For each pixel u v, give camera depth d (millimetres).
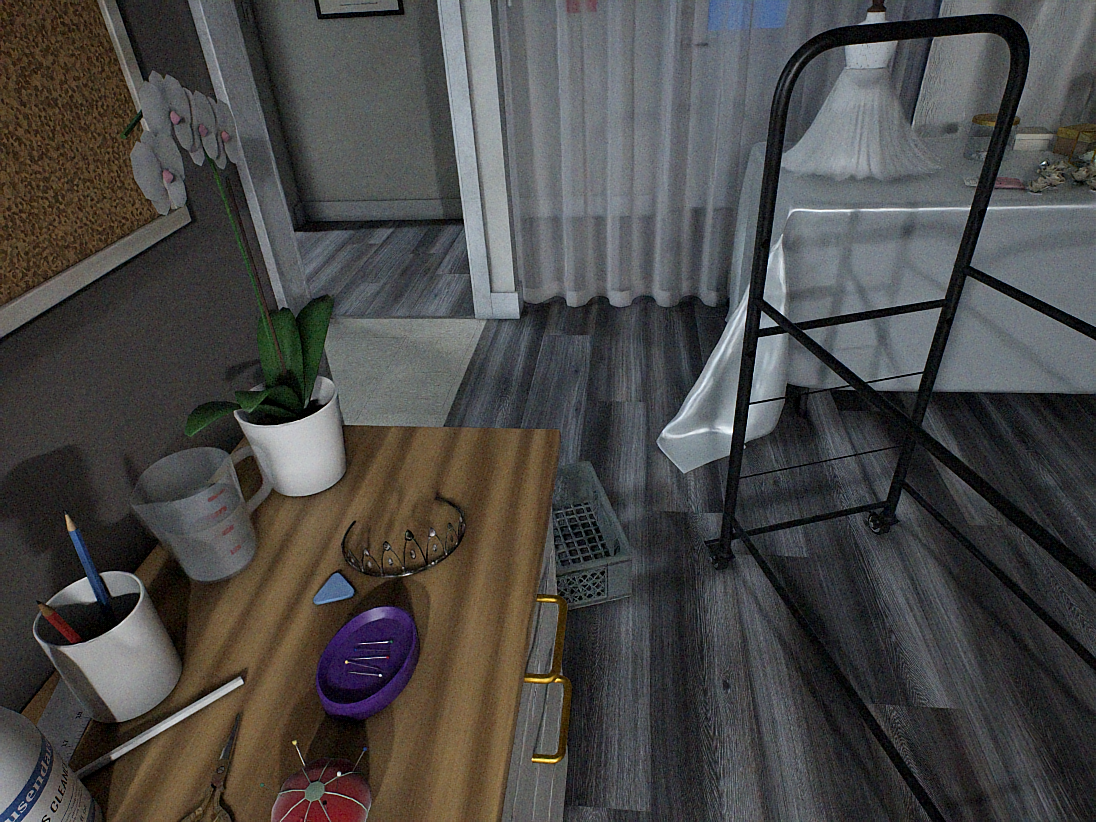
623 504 2098
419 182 4372
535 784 855
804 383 2311
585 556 1927
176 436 824
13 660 611
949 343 2154
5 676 603
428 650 630
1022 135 2313
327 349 3048
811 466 2199
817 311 2146
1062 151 2267
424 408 2605
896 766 1189
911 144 2178
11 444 605
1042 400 2432
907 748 1427
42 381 636
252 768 546
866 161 2129
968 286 2048
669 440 2331
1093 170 2027
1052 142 2404
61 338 656
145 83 488
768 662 1614
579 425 2458
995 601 1724
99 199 681
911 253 2012
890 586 1781
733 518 1709
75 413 674
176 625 670
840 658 1613
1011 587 1493
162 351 797
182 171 523
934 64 2522
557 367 2807
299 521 786
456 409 2585
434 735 561
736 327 2149
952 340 2148
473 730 562
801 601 1756
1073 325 1247
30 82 601
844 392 2542
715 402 2283
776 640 1663
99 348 703
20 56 591
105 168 688
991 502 880
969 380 2217
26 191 599
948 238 1977
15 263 590
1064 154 2263
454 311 3303
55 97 627
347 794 484
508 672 606
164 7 790
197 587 710
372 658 608
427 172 4331
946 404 2443
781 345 2103
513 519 769
